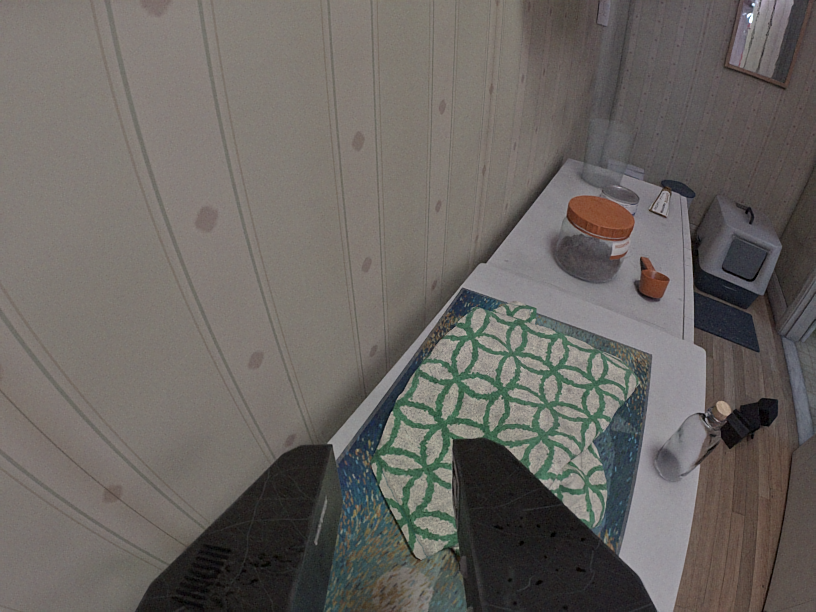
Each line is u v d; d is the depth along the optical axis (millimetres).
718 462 1079
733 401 1262
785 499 922
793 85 1301
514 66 469
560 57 657
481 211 554
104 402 165
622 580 62
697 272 1809
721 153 1768
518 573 68
